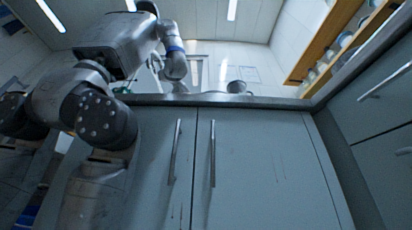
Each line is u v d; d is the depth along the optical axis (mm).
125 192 203
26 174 184
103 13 1471
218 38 1857
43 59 1740
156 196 271
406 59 168
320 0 845
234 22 1636
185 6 1471
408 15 146
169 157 322
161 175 297
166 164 312
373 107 230
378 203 205
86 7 1378
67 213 134
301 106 397
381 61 209
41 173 214
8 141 343
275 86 1337
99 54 296
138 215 247
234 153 331
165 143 343
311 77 887
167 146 338
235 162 318
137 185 282
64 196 144
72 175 159
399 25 160
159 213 252
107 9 1434
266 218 249
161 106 411
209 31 1765
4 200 149
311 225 236
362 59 233
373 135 229
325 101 366
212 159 279
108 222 160
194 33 1795
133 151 234
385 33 184
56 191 258
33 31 1523
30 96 176
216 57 1605
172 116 390
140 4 472
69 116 184
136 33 309
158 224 241
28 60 1526
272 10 1456
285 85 1213
